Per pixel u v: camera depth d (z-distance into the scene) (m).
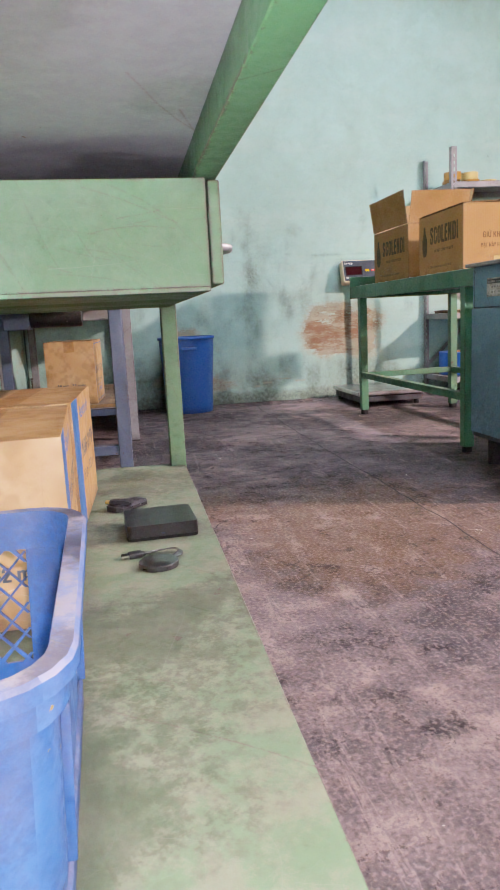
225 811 0.550
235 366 4.698
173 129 0.805
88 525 1.351
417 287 3.083
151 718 0.684
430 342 4.912
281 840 0.518
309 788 0.572
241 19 0.490
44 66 0.594
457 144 4.721
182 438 1.859
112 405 3.401
